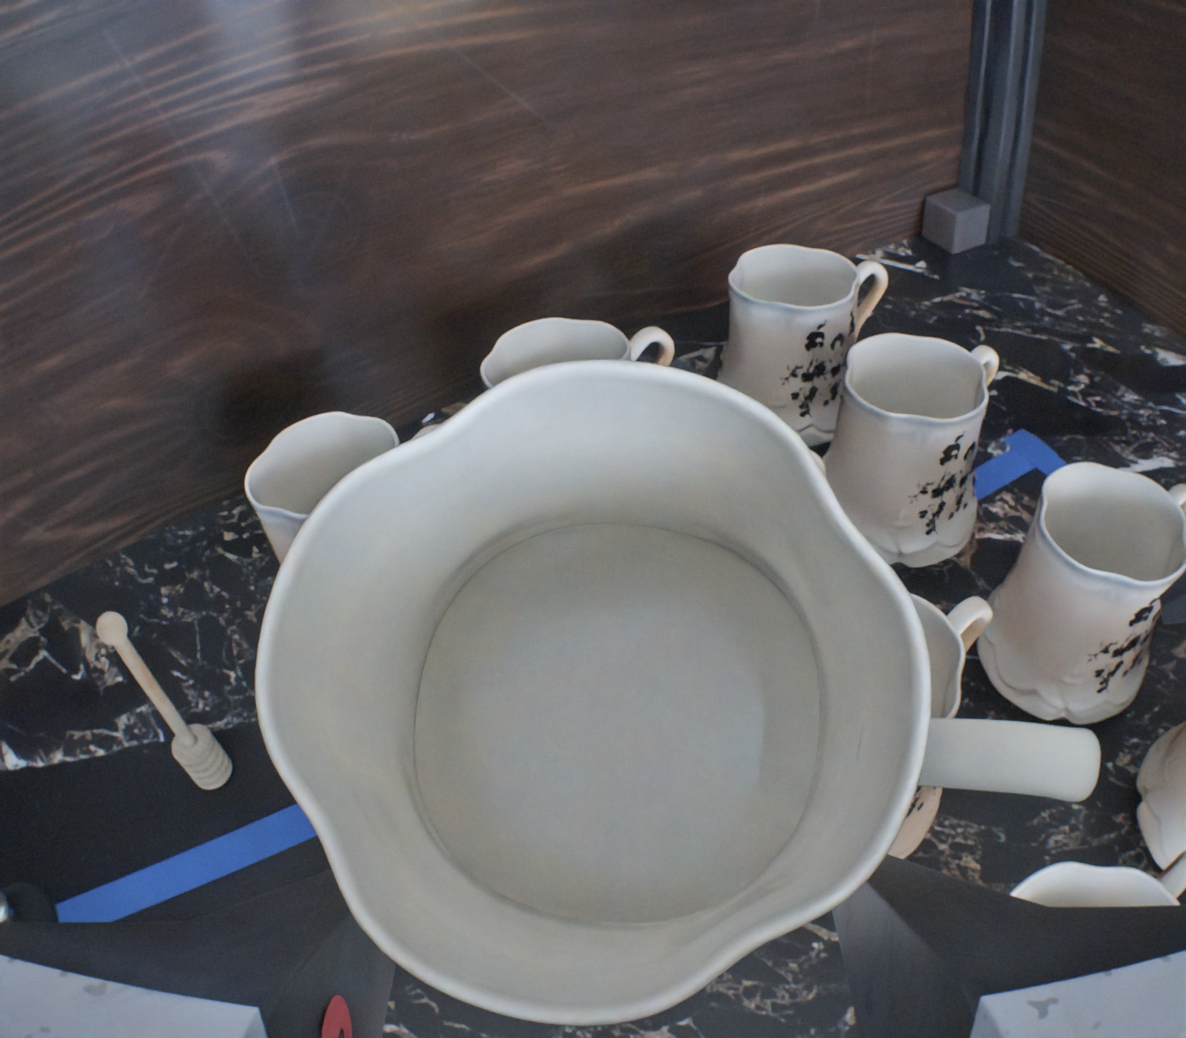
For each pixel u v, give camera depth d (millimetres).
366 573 111
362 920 83
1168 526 329
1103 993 63
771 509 112
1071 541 377
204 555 483
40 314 388
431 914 94
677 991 80
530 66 446
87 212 372
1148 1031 57
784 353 456
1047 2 532
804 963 307
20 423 414
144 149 370
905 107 587
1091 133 559
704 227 571
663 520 149
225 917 90
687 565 174
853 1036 283
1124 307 594
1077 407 516
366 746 116
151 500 486
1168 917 76
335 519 99
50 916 322
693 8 466
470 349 541
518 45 435
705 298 609
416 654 144
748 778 167
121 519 482
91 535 476
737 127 534
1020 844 329
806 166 579
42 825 362
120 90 346
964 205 637
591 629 177
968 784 93
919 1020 80
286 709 94
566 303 555
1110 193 569
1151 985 63
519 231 508
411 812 125
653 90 490
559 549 174
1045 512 330
